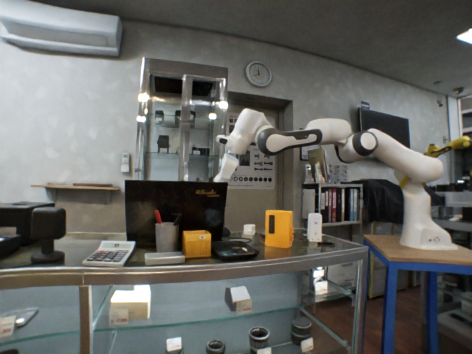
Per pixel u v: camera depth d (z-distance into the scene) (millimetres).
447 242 867
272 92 2279
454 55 2228
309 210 2102
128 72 1887
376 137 907
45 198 1650
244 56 2212
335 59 2532
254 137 938
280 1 1699
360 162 2573
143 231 748
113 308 601
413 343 1468
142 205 724
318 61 2477
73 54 1754
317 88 2446
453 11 1670
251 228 1036
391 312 773
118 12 1800
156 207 739
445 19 1750
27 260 547
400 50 2213
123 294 650
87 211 1743
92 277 531
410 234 920
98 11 1653
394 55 2316
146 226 747
